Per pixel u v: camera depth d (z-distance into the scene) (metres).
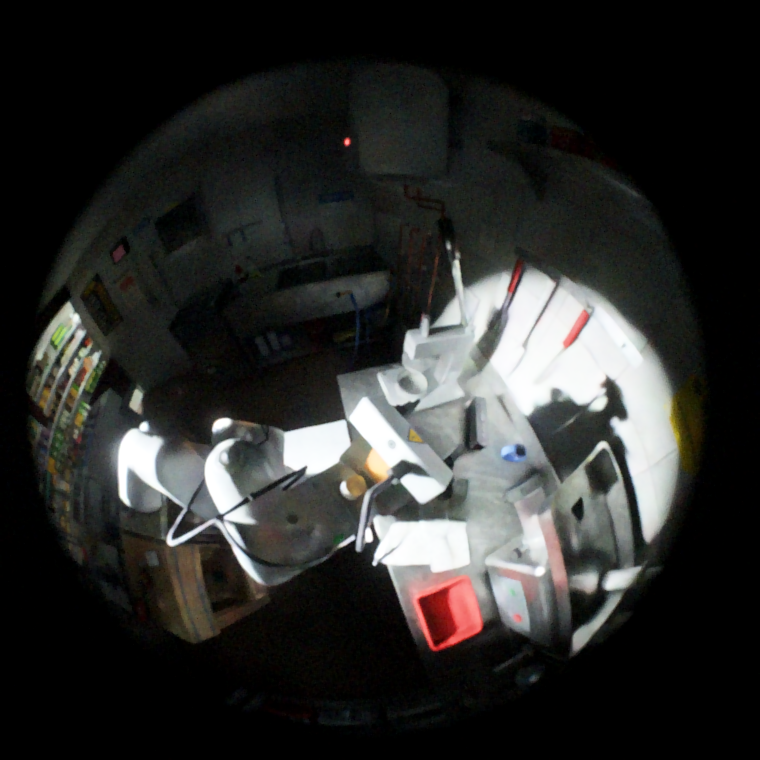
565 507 0.224
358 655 0.615
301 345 1.957
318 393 1.867
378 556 0.447
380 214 1.288
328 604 0.892
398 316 1.627
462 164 0.391
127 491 0.140
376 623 0.801
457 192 0.515
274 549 0.116
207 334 1.320
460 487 0.551
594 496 0.215
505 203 0.362
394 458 0.145
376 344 2.211
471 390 0.760
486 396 0.742
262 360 1.869
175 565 0.379
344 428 0.815
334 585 0.984
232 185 0.810
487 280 0.616
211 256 1.248
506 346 0.636
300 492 0.161
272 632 0.684
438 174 0.444
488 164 0.302
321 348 1.918
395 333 1.820
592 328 0.283
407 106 0.165
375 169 0.436
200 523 0.968
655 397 0.119
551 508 0.191
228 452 0.168
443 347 0.566
